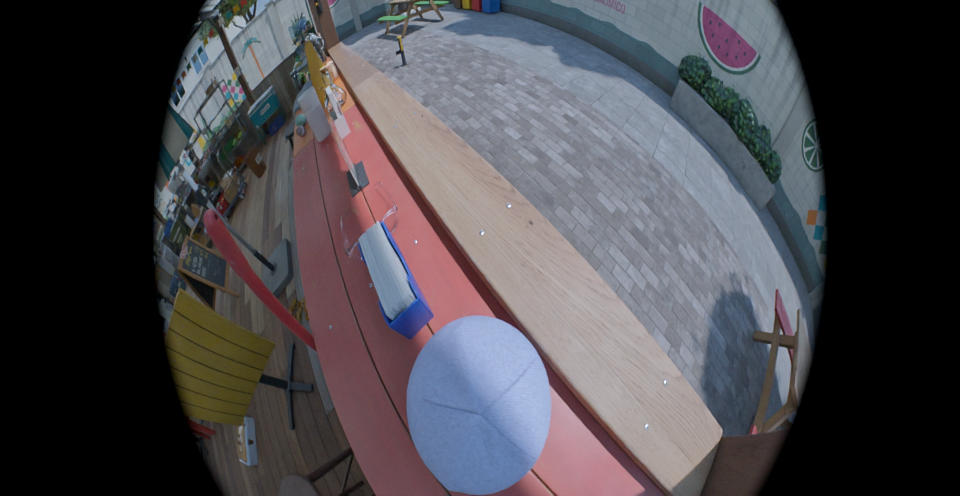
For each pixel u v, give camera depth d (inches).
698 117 89.41
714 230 59.95
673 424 8.23
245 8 87.40
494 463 6.09
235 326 19.10
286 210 69.84
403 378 12.54
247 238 63.43
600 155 77.51
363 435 10.39
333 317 14.22
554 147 78.96
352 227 18.27
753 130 54.40
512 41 140.10
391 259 12.15
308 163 23.89
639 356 10.81
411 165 18.83
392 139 20.96
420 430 7.03
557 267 13.99
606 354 11.17
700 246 57.06
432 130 21.19
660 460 7.34
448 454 6.22
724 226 60.75
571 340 11.77
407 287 11.34
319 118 23.97
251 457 20.70
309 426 34.49
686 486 5.70
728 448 5.04
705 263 53.65
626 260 56.57
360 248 13.00
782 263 45.53
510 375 7.62
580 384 10.53
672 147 83.96
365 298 15.11
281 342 44.13
